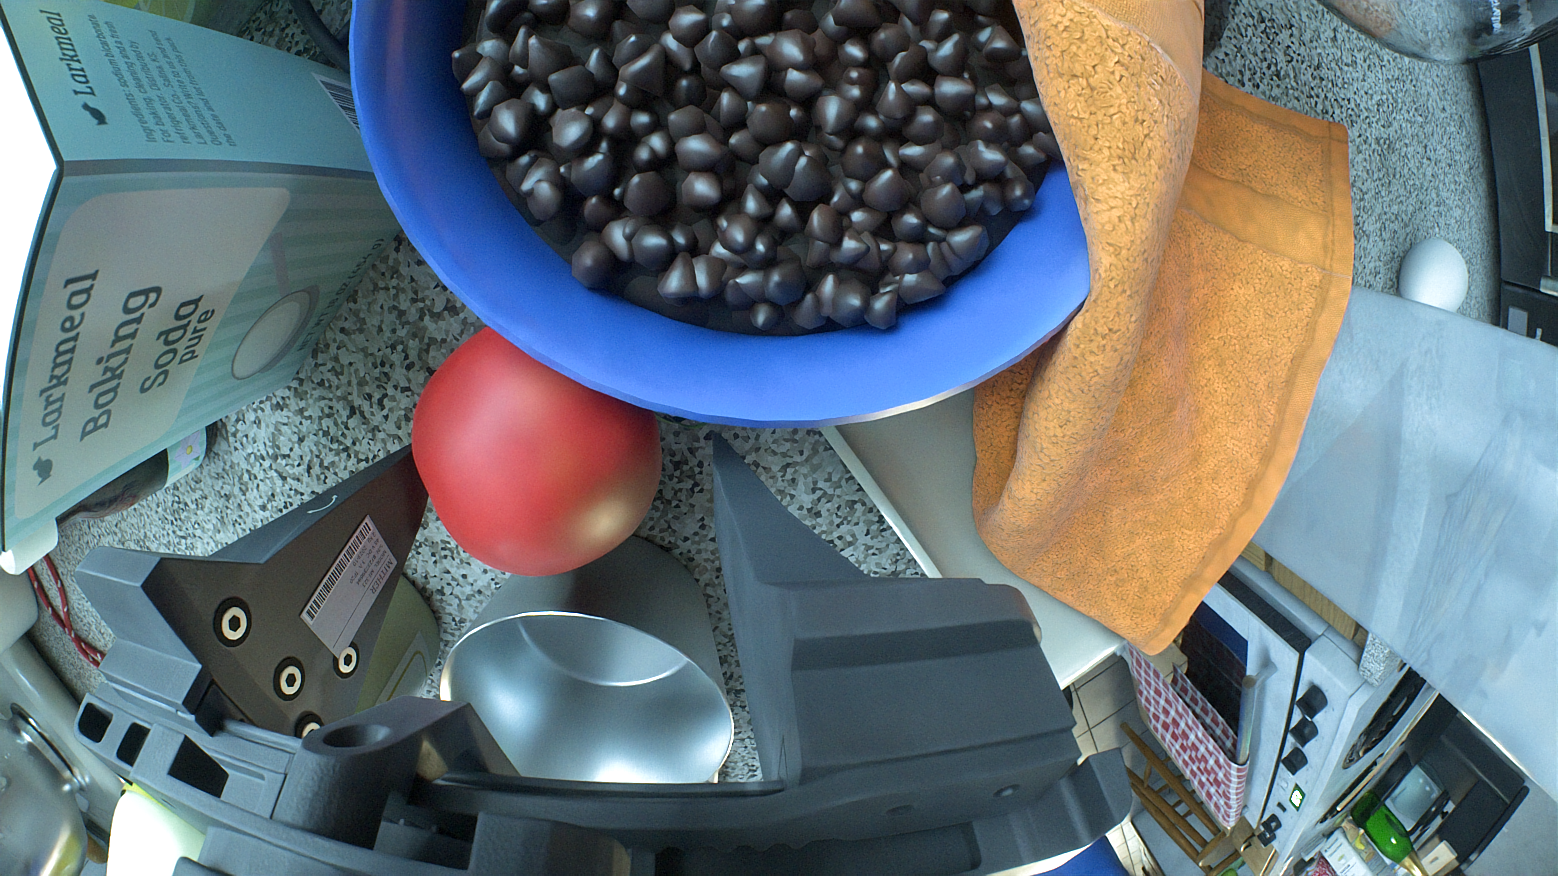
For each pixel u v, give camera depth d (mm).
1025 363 142
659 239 95
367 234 118
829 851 57
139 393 68
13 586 132
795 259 104
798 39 82
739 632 100
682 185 93
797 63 82
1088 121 72
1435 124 139
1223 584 635
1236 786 654
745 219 97
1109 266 80
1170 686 810
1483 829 316
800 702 51
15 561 54
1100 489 162
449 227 82
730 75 84
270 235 80
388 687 140
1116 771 53
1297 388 116
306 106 84
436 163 82
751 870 54
